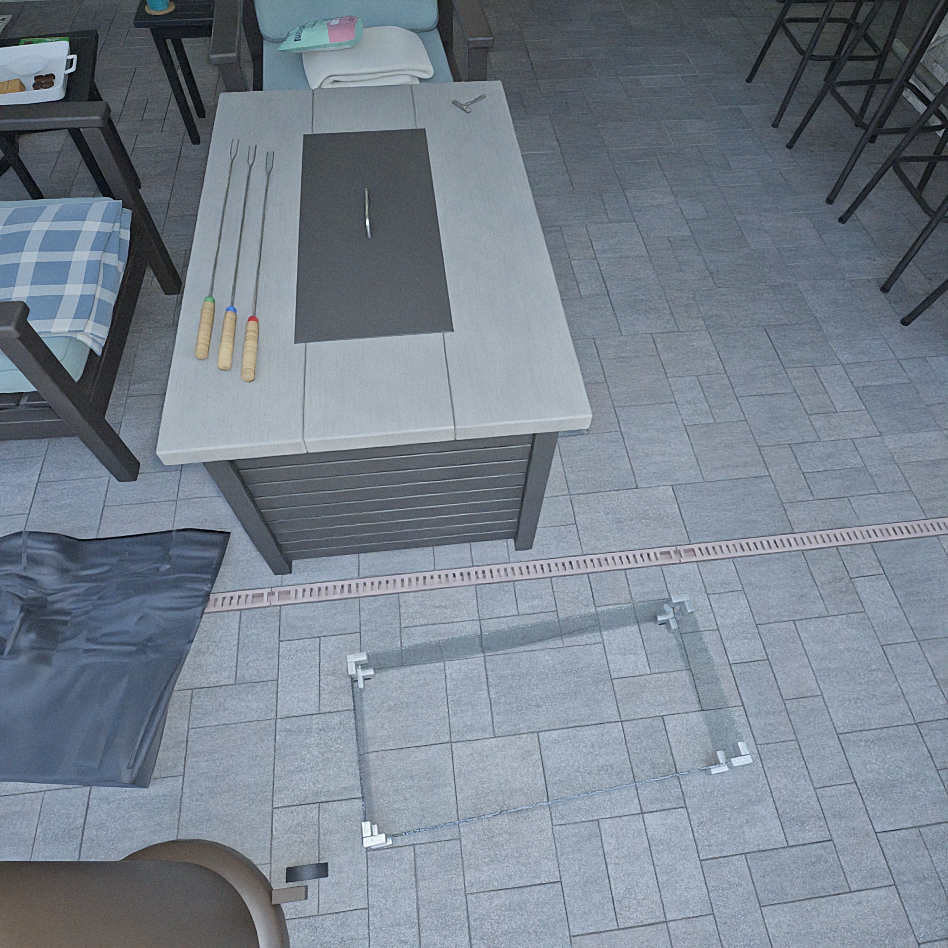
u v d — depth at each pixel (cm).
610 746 136.8
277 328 115.5
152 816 128.0
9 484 168.1
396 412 105.9
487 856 125.6
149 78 278.2
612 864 125.3
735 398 188.6
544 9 320.6
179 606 146.5
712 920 120.6
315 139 147.0
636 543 162.7
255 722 138.0
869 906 122.2
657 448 178.5
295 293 120.4
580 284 213.3
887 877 124.8
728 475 174.2
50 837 125.6
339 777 132.6
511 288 122.2
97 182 196.4
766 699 142.7
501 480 131.7
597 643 149.1
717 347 199.3
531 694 142.3
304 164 141.7
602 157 252.5
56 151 248.2
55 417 146.9
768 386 191.3
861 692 143.9
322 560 158.5
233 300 117.3
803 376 193.7
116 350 163.2
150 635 145.6
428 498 134.5
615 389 189.5
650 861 125.7
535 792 131.9
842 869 125.8
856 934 119.8
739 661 147.2
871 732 139.3
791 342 201.2
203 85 275.7
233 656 145.5
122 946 70.5
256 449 103.1
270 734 136.8
